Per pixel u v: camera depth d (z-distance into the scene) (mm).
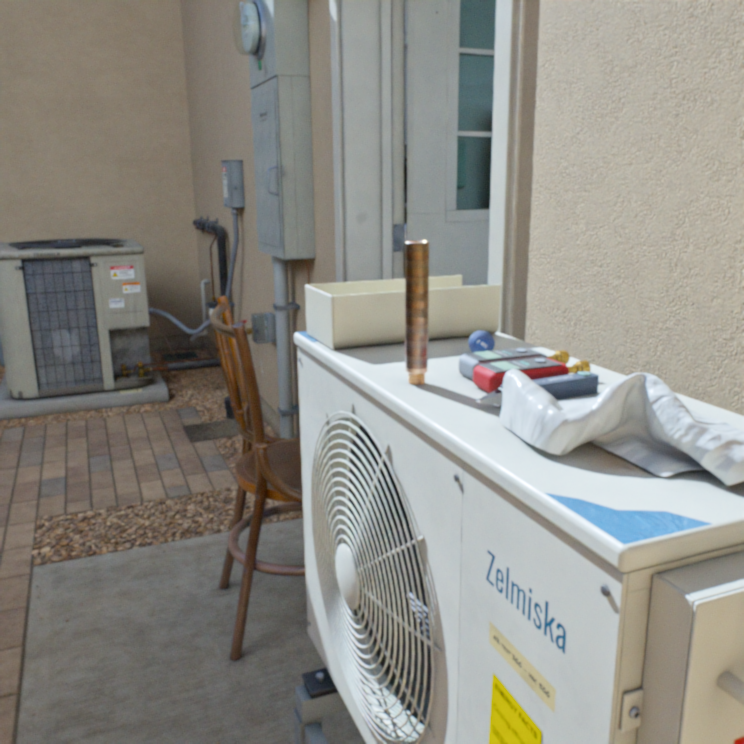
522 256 1441
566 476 577
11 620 2074
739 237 965
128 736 1631
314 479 1100
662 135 1071
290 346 3029
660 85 1065
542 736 584
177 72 5009
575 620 526
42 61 4695
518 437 666
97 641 1973
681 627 459
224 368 1879
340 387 970
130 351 4218
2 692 1777
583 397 788
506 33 1386
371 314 1024
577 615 523
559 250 1328
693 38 1001
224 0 3671
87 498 2879
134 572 2323
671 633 468
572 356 1325
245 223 3750
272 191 2695
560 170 1302
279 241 2676
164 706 1724
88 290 3942
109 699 1749
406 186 2548
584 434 607
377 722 939
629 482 564
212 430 3648
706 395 1044
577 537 507
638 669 497
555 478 573
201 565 2362
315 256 2700
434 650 769
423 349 828
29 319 3852
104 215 5043
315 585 1197
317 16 2409
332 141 2399
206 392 4324
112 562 2386
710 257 1013
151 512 2746
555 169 1315
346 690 1092
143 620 2066
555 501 533
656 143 1084
